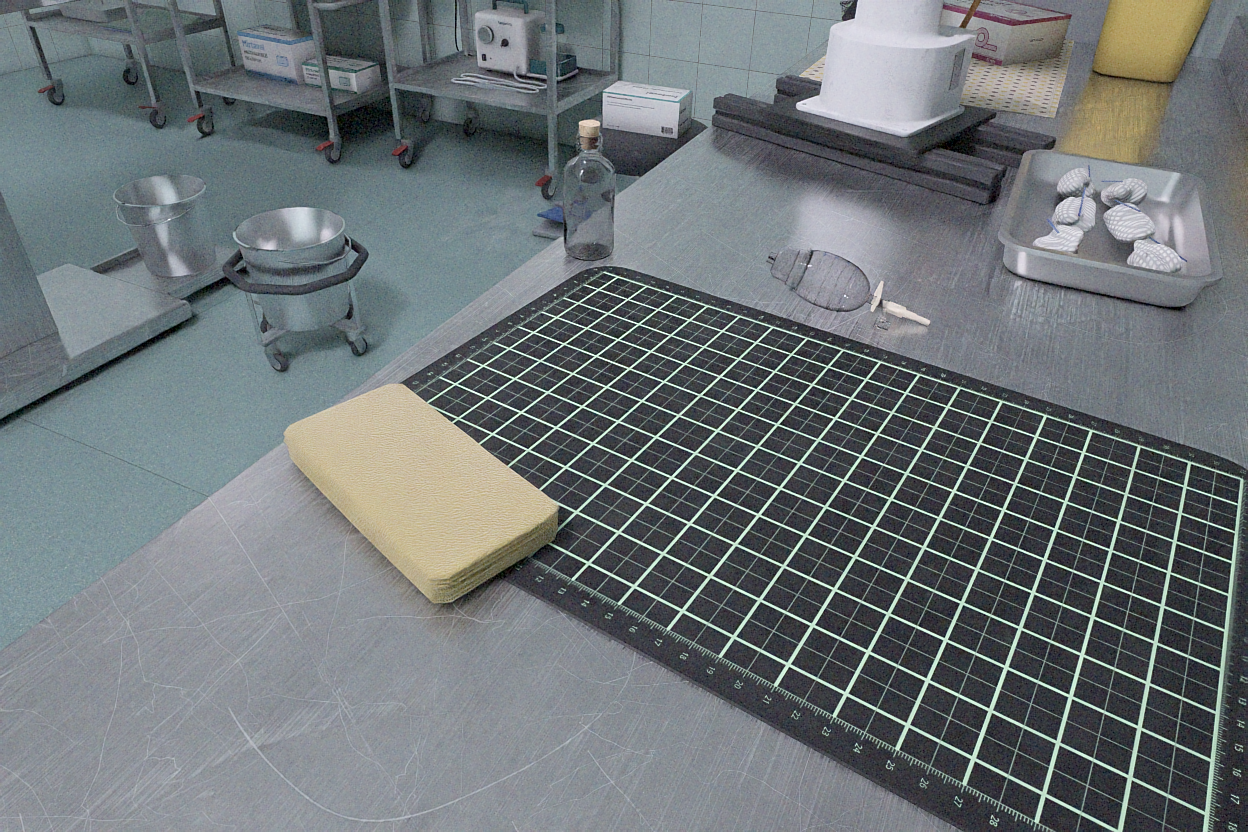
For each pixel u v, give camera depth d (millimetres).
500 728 331
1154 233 736
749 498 440
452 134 3678
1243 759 326
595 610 377
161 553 401
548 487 443
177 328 2306
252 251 1988
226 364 2174
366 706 337
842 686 348
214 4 3703
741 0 3001
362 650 359
